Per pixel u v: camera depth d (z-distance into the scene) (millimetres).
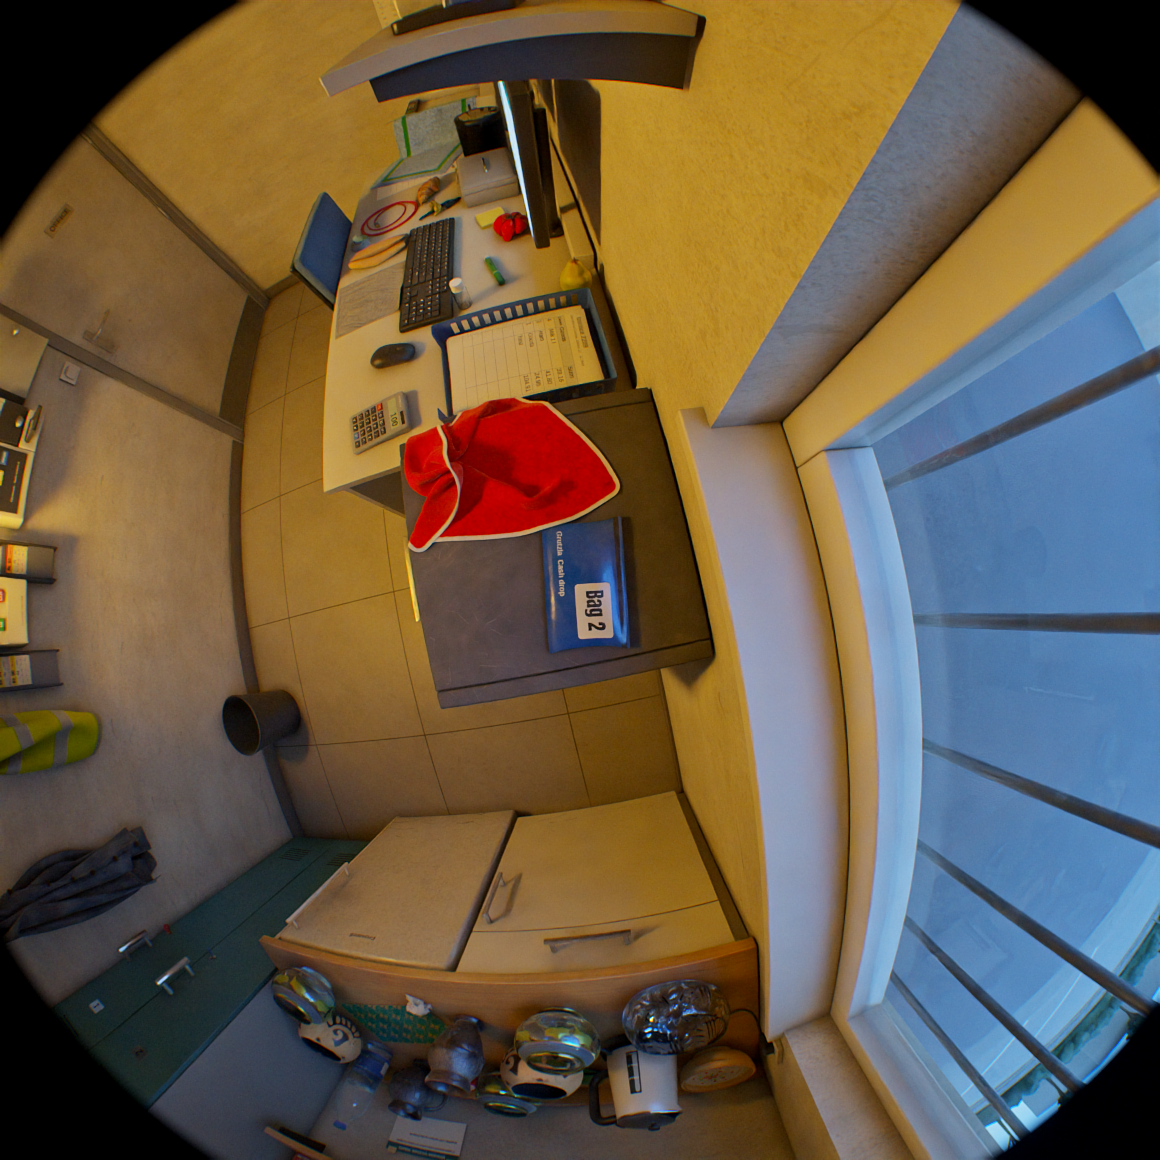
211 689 1130
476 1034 447
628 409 596
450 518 577
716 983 506
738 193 178
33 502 334
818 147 96
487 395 691
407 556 647
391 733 1415
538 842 1104
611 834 1091
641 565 584
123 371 642
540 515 583
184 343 957
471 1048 397
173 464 1016
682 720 1057
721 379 332
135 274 513
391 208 759
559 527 576
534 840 1120
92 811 397
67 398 401
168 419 955
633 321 584
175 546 1037
